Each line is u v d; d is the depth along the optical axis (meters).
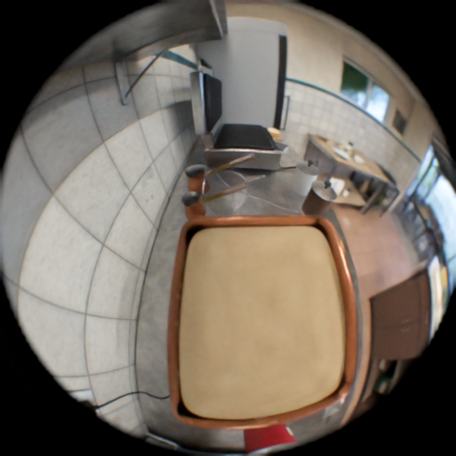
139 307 0.285
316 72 0.624
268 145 0.482
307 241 0.238
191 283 0.202
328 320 0.148
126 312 0.228
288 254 0.223
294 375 0.100
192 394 0.085
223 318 0.168
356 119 0.930
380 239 1.250
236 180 0.523
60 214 0.095
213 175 0.548
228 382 0.103
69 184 0.107
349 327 0.124
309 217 0.242
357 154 1.050
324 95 0.853
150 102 0.264
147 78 0.194
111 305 0.187
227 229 0.261
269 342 0.140
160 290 0.290
